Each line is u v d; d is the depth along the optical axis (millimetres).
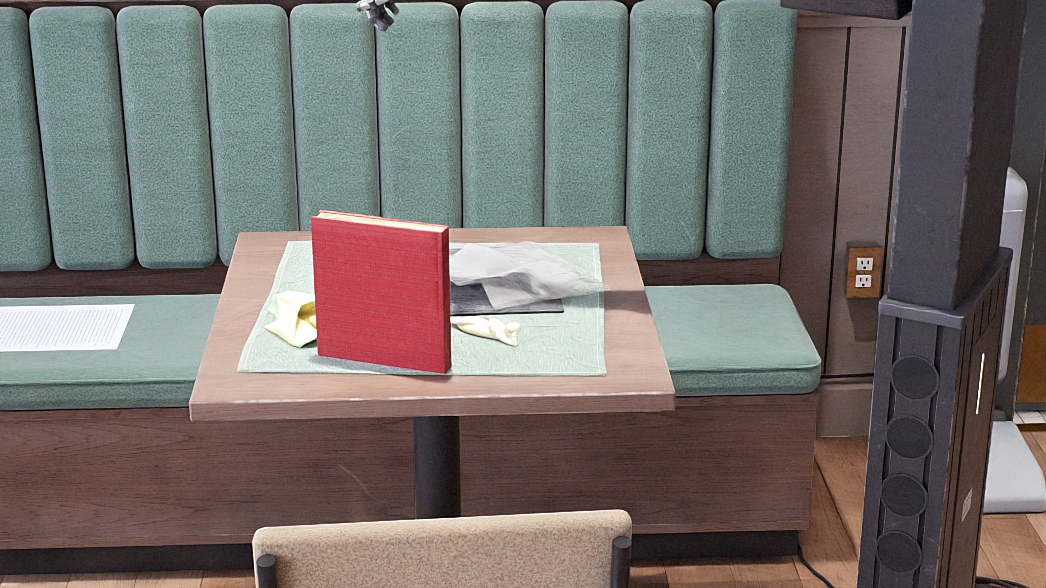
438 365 2397
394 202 3416
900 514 2261
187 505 3250
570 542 1895
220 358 2451
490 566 1901
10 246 3412
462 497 3272
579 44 3315
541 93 3360
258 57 3294
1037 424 3920
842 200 3677
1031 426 3911
